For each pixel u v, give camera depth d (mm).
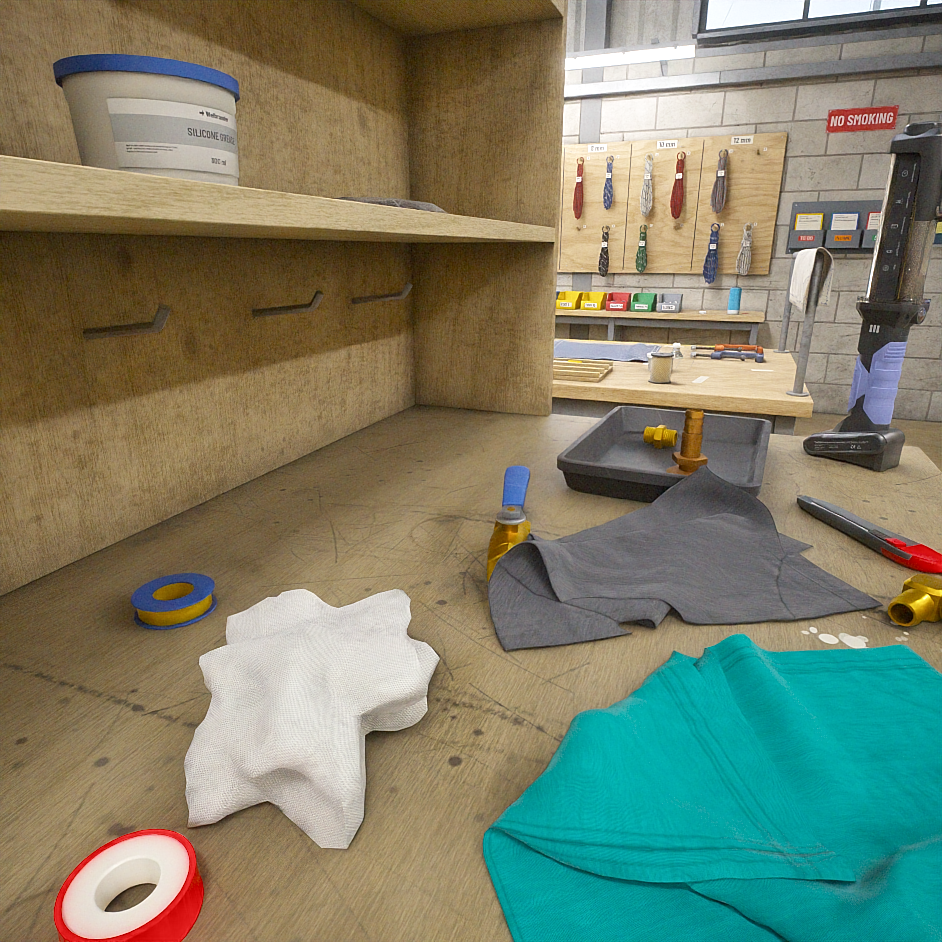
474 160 885
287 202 360
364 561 507
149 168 351
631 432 858
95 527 518
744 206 4597
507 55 832
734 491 563
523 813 262
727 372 1879
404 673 301
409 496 642
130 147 345
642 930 229
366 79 797
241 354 649
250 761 267
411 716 322
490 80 848
